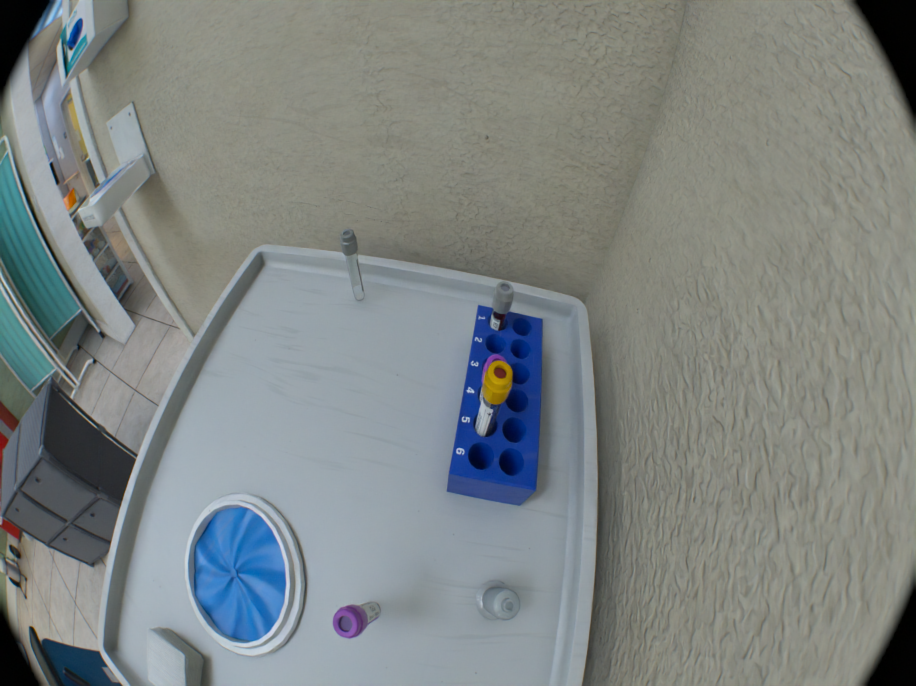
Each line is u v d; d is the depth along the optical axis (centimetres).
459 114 30.6
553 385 29.9
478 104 29.4
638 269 29.6
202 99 29.2
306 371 29.3
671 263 22.9
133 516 17.7
